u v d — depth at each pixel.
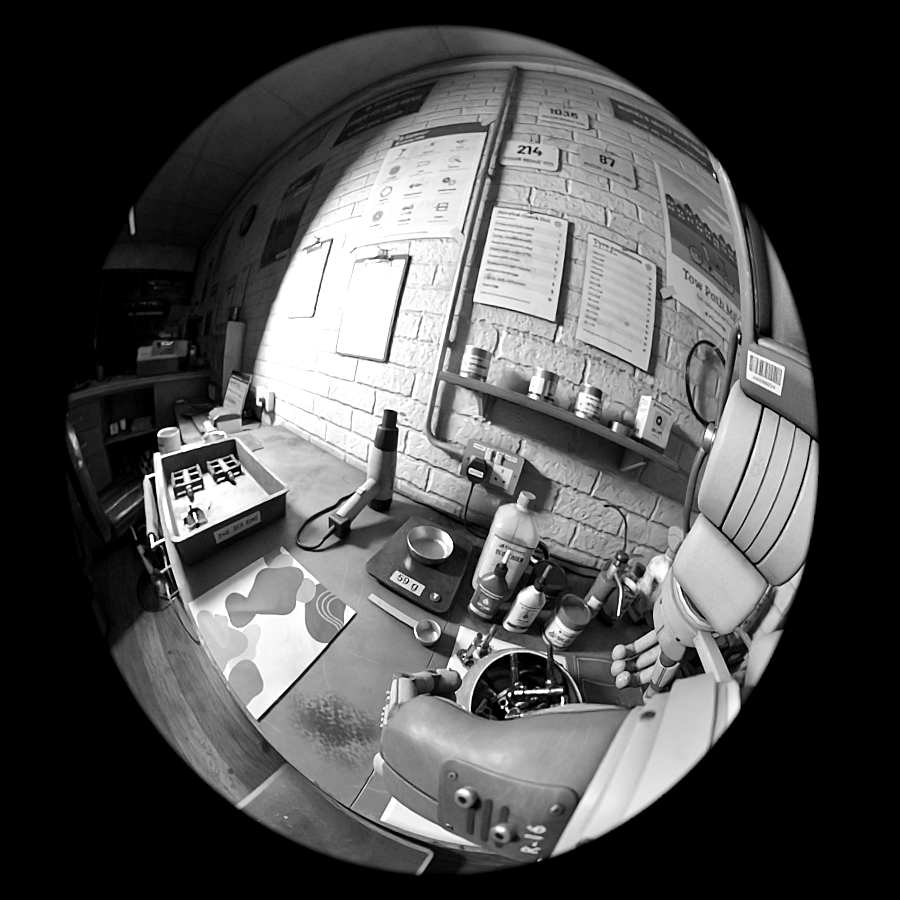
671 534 0.307
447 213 0.465
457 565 0.423
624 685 0.091
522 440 0.533
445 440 0.605
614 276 0.352
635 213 0.268
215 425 0.596
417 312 0.564
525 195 0.380
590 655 0.257
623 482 0.450
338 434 0.745
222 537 0.258
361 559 0.392
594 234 0.340
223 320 1.078
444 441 0.607
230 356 0.890
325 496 0.535
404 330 0.588
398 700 0.060
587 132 0.204
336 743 0.109
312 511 0.465
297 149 0.580
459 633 0.299
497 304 0.478
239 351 0.939
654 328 0.346
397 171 0.468
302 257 0.672
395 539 0.449
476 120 0.318
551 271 0.412
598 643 0.279
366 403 0.677
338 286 0.642
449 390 0.575
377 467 0.515
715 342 0.255
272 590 0.253
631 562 0.462
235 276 0.951
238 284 0.931
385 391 0.644
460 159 0.396
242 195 0.863
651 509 0.424
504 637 0.301
